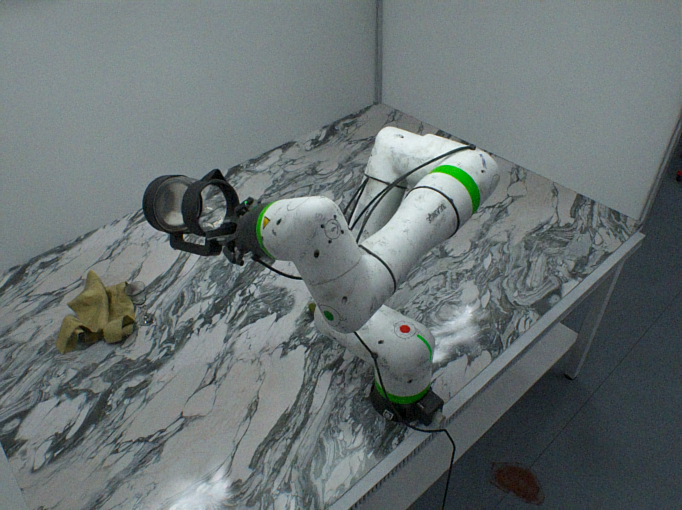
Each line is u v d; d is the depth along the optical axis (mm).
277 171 2159
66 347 1510
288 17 2031
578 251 1745
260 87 2100
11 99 1541
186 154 2022
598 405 2292
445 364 1430
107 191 1879
